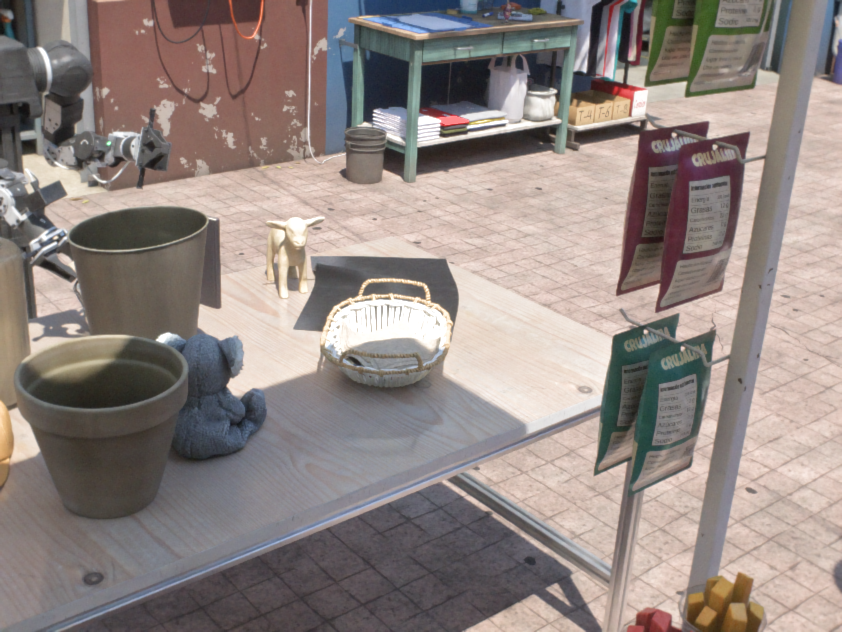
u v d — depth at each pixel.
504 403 2.054
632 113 6.808
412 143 5.702
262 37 5.670
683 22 1.080
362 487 1.772
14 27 5.922
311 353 2.206
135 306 1.906
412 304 2.296
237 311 2.375
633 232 1.164
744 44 1.068
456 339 2.300
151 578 1.555
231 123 5.728
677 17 1.076
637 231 1.162
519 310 2.454
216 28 5.488
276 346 2.228
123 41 5.205
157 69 5.363
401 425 1.960
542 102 6.249
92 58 5.234
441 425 1.967
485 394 2.083
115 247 2.048
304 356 2.193
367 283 2.300
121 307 1.902
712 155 1.120
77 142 2.522
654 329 1.259
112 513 1.650
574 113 6.518
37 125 5.855
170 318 1.954
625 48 6.643
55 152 2.579
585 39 6.360
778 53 9.126
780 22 9.049
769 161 1.124
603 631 2.501
